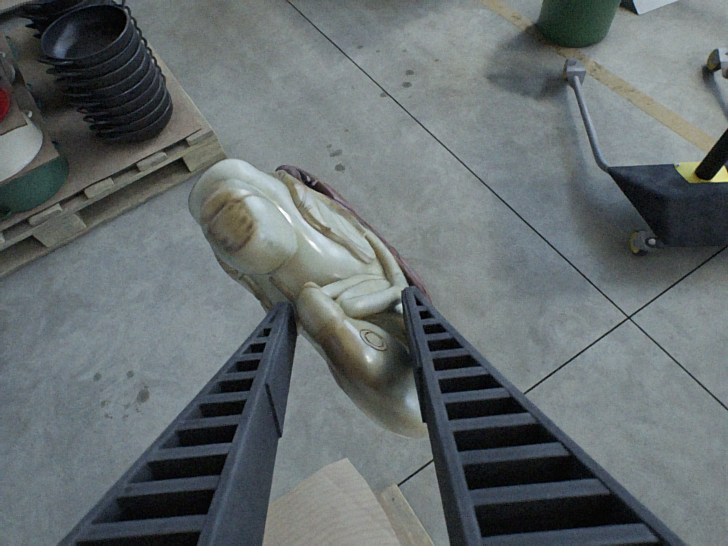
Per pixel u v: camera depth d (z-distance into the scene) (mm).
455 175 1581
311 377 1283
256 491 99
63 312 1465
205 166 1694
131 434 1254
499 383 102
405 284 170
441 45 1921
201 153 1647
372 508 437
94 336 1412
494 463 83
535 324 1295
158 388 1311
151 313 1432
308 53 1980
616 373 1209
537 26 1920
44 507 1185
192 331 1388
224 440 103
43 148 1432
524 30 1916
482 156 1610
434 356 115
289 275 164
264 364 122
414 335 127
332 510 430
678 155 1531
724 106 1614
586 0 1671
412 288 154
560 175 1538
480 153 1617
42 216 1484
